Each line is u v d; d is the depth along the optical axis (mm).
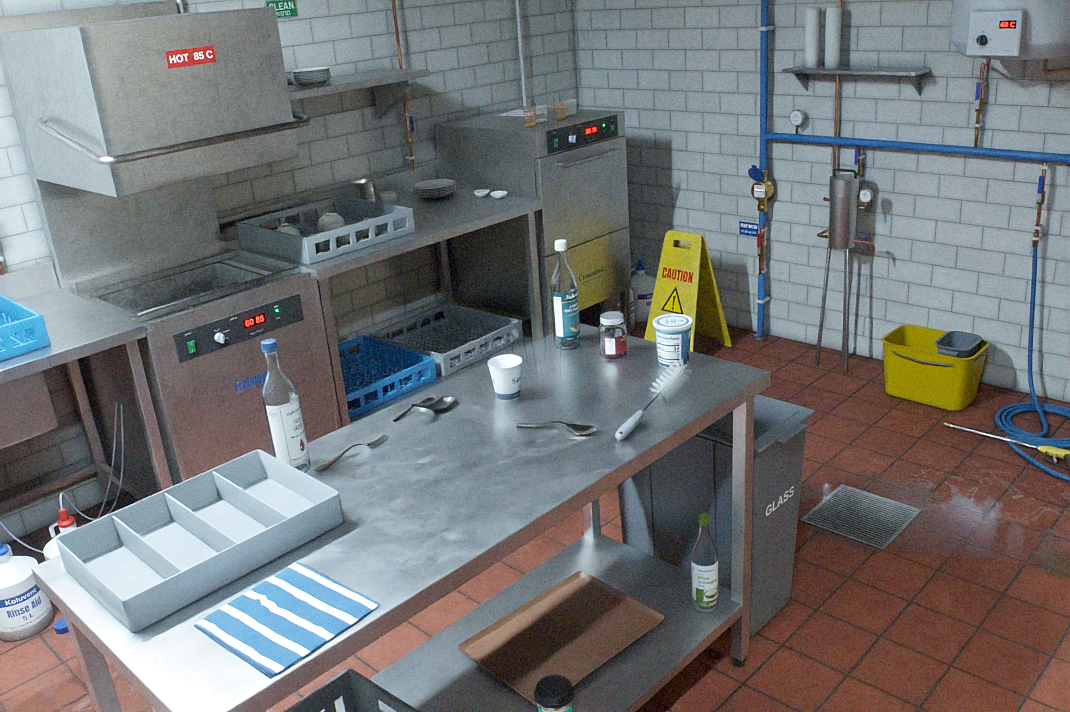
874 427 3805
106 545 1721
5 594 2837
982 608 2719
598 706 2177
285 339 3311
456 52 4506
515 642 2404
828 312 4536
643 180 5060
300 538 1686
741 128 4542
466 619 2512
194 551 1692
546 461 1919
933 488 3345
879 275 4289
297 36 3882
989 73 3680
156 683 1373
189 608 1539
